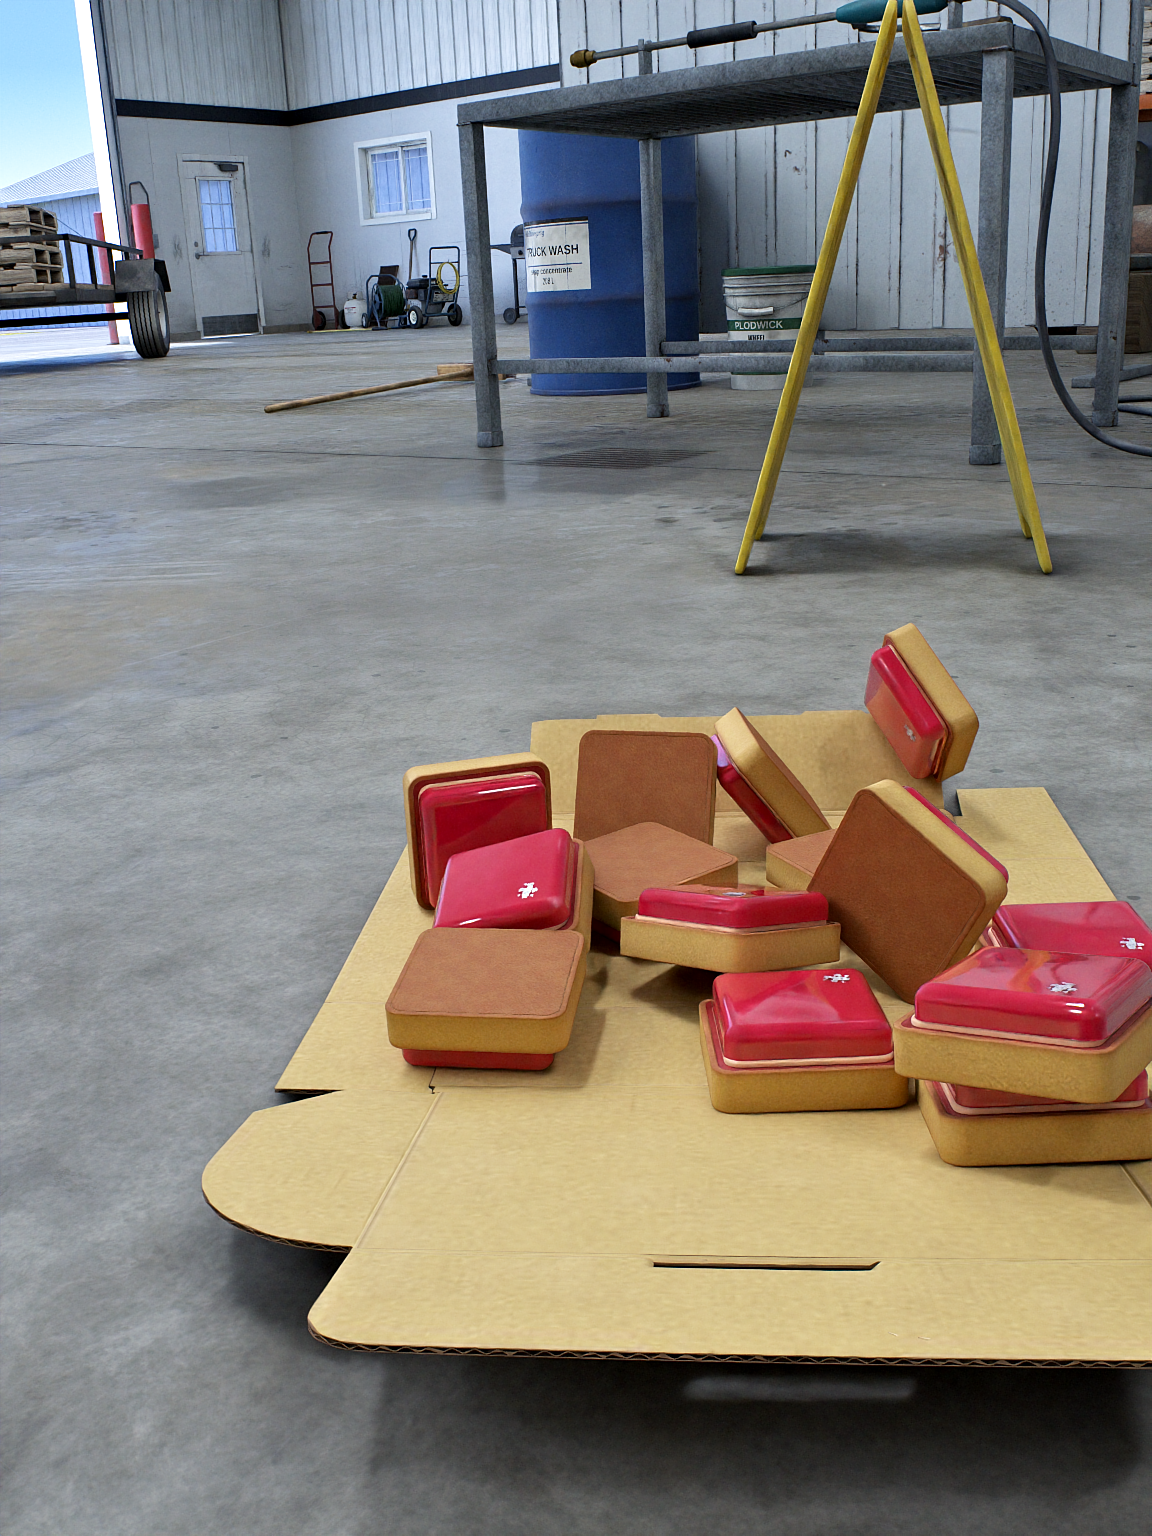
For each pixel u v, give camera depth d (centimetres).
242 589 172.9
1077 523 188.6
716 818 90.0
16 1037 67.9
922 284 443.7
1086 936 64.3
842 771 90.9
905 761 88.9
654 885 72.7
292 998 70.5
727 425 339.2
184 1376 45.6
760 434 315.9
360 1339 38.6
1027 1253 43.7
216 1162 52.0
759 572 166.9
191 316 1728.4
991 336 152.2
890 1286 41.5
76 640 150.7
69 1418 44.0
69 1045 66.9
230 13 1697.8
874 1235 45.4
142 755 110.3
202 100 1688.2
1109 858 81.9
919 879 63.9
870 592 153.5
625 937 67.8
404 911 79.0
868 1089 56.3
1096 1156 50.0
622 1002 67.9
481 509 226.6
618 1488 40.5
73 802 100.5
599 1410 43.4
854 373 500.1
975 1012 49.4
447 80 1628.6
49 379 819.6
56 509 255.1
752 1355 37.2
